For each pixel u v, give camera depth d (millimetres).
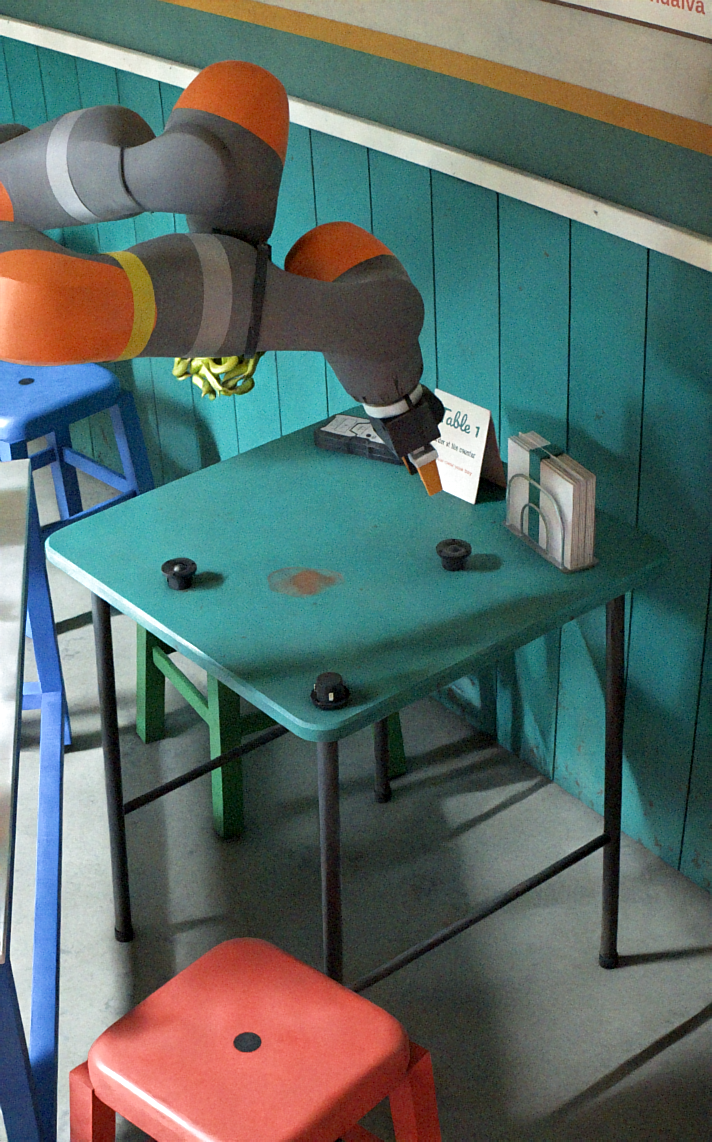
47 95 3448
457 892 2773
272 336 1852
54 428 3313
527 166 2357
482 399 2675
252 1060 1959
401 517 2281
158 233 3316
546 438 2579
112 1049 1997
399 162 2588
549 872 2401
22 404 3318
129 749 3186
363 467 2398
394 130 2563
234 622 2142
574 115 2227
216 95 1783
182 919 2820
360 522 2285
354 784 3018
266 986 2042
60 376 3396
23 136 1990
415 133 2538
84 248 3604
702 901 2672
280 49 2731
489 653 2032
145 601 2207
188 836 2976
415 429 2003
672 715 2588
